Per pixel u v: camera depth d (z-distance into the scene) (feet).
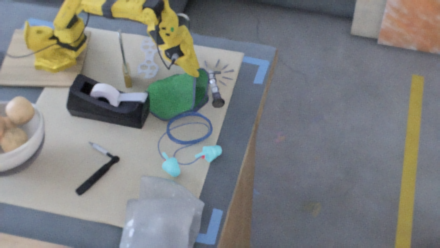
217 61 4.664
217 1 9.754
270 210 7.367
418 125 8.174
